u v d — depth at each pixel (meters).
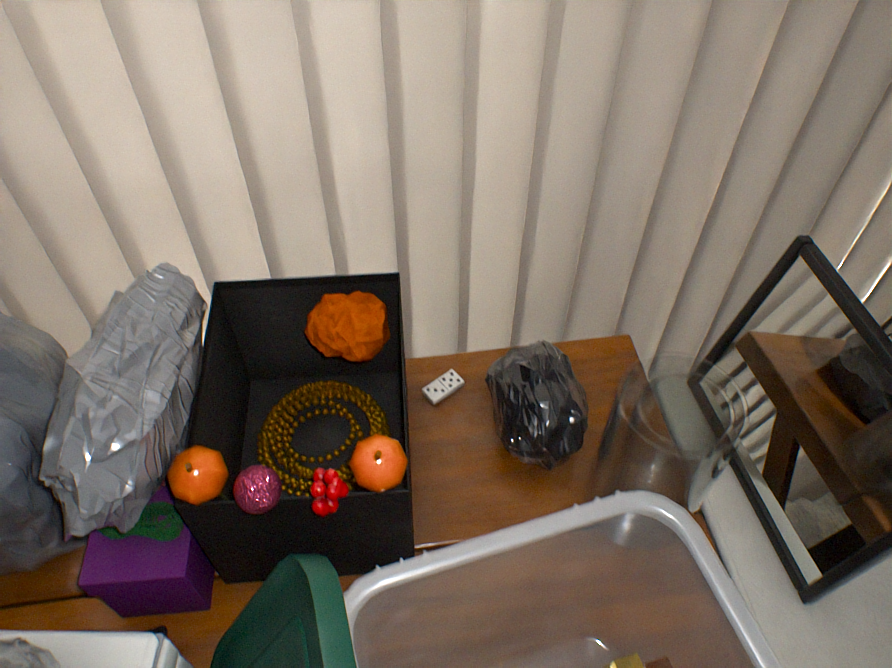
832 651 0.735
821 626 0.751
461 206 0.799
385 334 0.723
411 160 0.752
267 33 0.630
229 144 0.713
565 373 0.768
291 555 0.522
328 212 0.780
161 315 0.562
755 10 0.679
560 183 0.809
